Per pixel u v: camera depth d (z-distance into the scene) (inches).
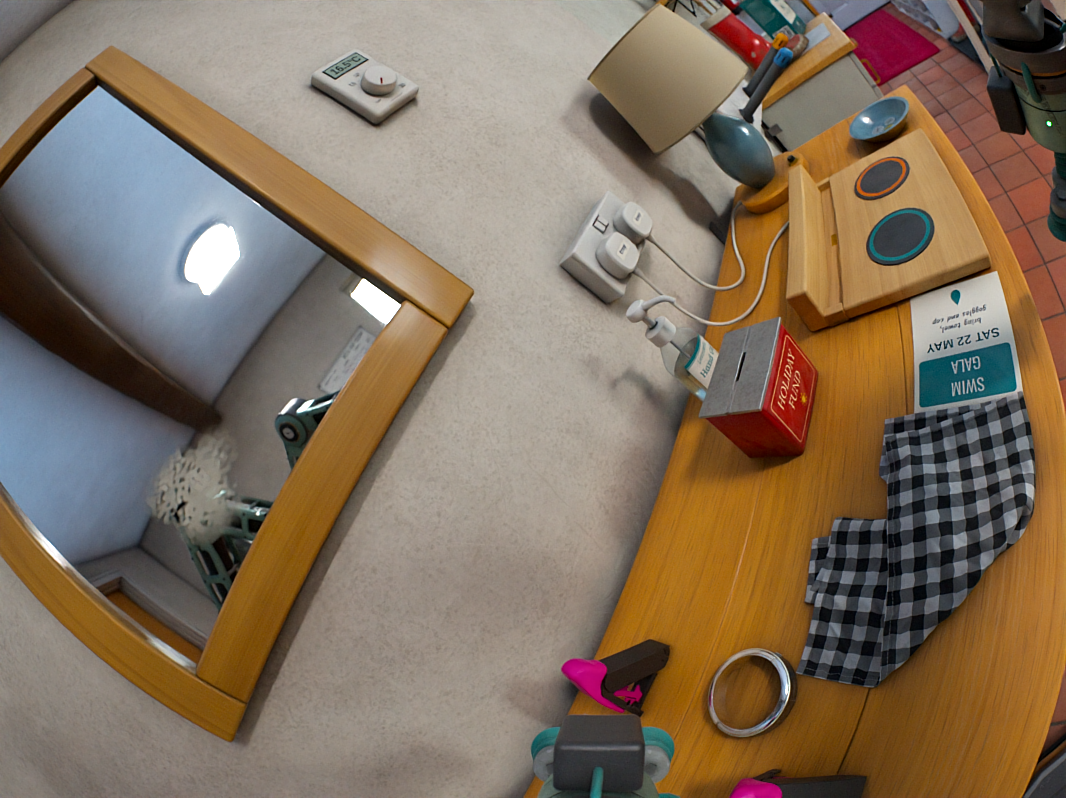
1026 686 2.91
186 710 7.97
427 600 14.41
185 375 11.40
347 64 16.32
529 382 18.59
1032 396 6.33
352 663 12.41
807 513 12.25
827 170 21.00
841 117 35.70
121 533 8.97
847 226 16.32
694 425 20.35
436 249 17.76
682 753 9.89
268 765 9.34
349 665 12.33
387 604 13.66
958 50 39.90
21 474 6.72
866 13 81.55
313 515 12.37
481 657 14.76
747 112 30.47
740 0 79.12
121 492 9.31
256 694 10.25
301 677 11.33
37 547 6.33
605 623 17.75
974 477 7.30
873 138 16.71
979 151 34.38
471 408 17.04
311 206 14.31
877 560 8.92
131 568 8.86
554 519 17.73
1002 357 7.72
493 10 23.97
